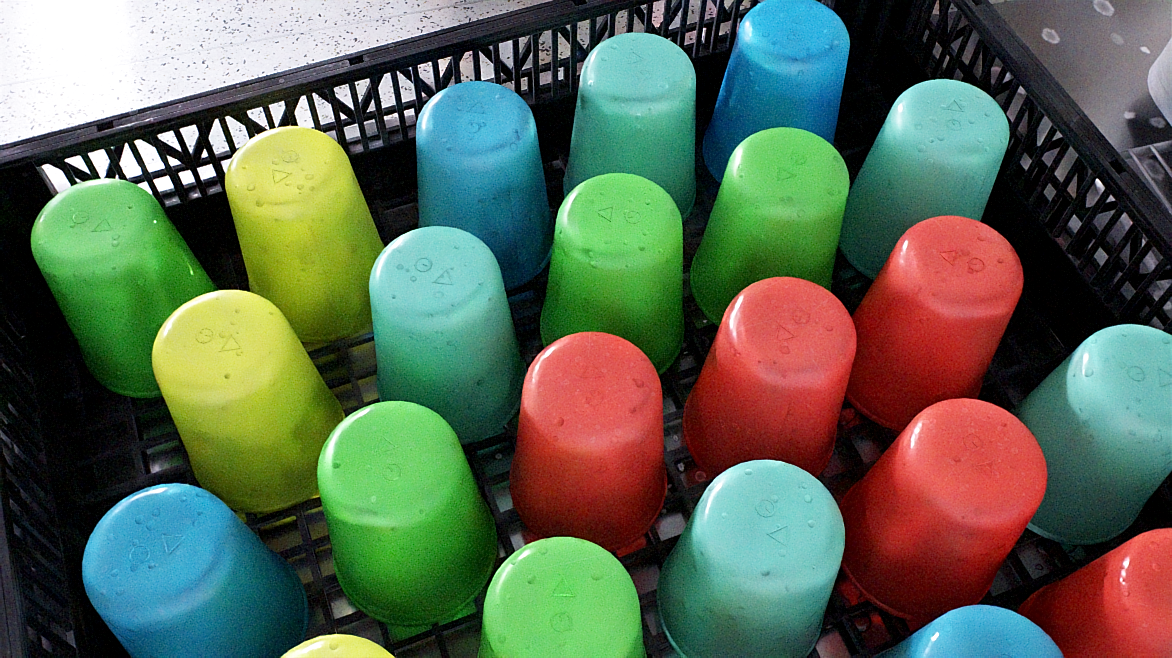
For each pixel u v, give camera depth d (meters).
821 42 0.528
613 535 0.475
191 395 0.423
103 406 0.528
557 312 0.506
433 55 0.520
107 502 0.498
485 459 0.517
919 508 0.414
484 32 0.523
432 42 0.519
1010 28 0.531
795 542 0.394
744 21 0.539
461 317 0.444
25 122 1.830
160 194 0.527
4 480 0.402
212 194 0.538
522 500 0.481
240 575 0.397
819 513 0.399
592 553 0.390
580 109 0.531
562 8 0.533
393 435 0.413
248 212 0.473
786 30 0.533
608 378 0.428
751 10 0.543
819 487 0.406
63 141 0.483
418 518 0.399
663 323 0.502
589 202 0.474
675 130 0.523
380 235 0.575
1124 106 0.645
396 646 0.462
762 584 0.387
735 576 0.389
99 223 0.463
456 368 0.465
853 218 0.558
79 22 1.957
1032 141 0.539
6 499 0.398
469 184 0.495
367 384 0.537
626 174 0.484
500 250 0.534
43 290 0.535
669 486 0.511
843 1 0.603
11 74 1.887
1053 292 0.547
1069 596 0.425
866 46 0.631
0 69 1.893
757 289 0.452
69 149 0.483
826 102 0.544
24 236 0.510
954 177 0.500
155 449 0.516
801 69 0.523
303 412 0.460
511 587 0.383
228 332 0.436
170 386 0.426
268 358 0.431
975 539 0.411
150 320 0.484
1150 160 0.623
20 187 0.490
